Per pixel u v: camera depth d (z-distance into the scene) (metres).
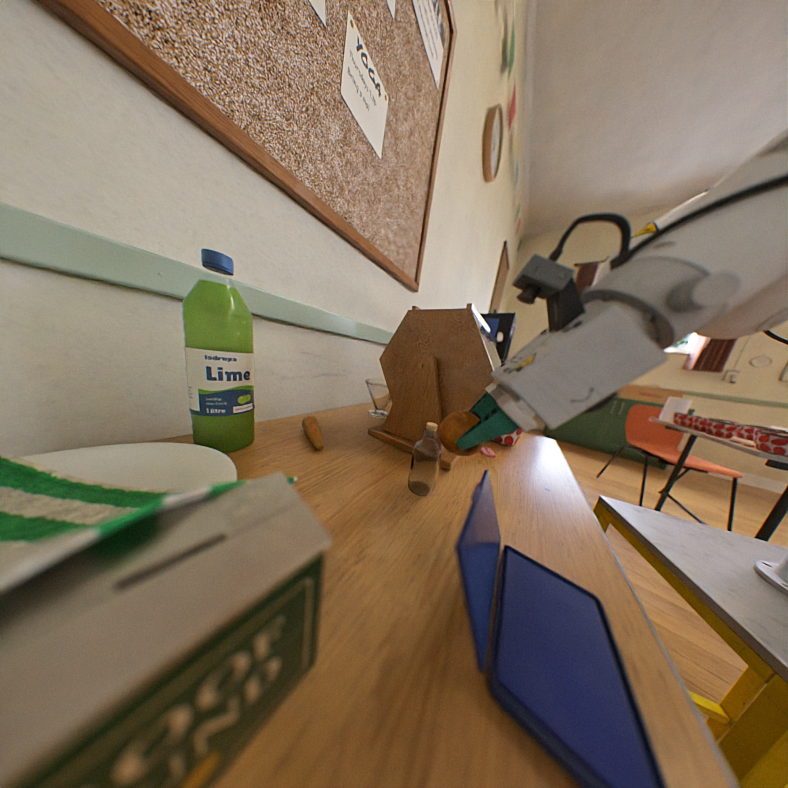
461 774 0.086
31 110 0.200
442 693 0.107
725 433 0.903
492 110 1.054
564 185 2.256
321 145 0.416
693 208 0.133
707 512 1.523
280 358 0.459
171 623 0.060
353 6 0.406
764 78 1.336
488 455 0.408
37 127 0.204
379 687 0.106
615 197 2.313
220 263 0.253
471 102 0.900
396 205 0.637
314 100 0.387
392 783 0.082
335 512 0.215
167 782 0.062
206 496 0.108
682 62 1.318
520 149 1.781
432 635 0.129
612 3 1.150
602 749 0.091
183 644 0.056
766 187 0.107
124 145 0.245
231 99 0.299
